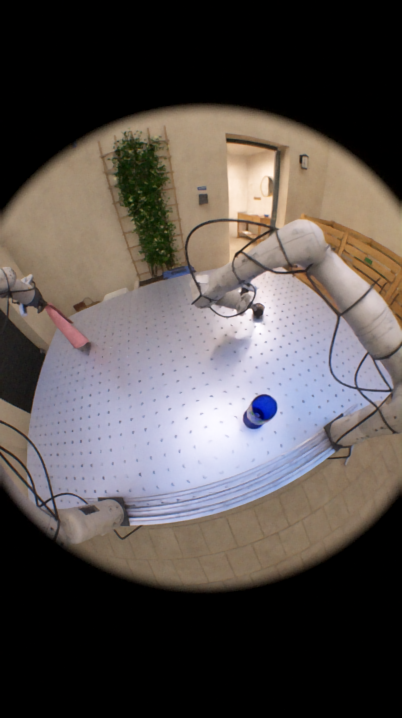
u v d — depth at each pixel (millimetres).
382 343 170
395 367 179
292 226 206
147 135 621
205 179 1199
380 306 162
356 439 275
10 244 780
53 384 611
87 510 195
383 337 166
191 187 1250
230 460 407
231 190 2901
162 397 554
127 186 1017
